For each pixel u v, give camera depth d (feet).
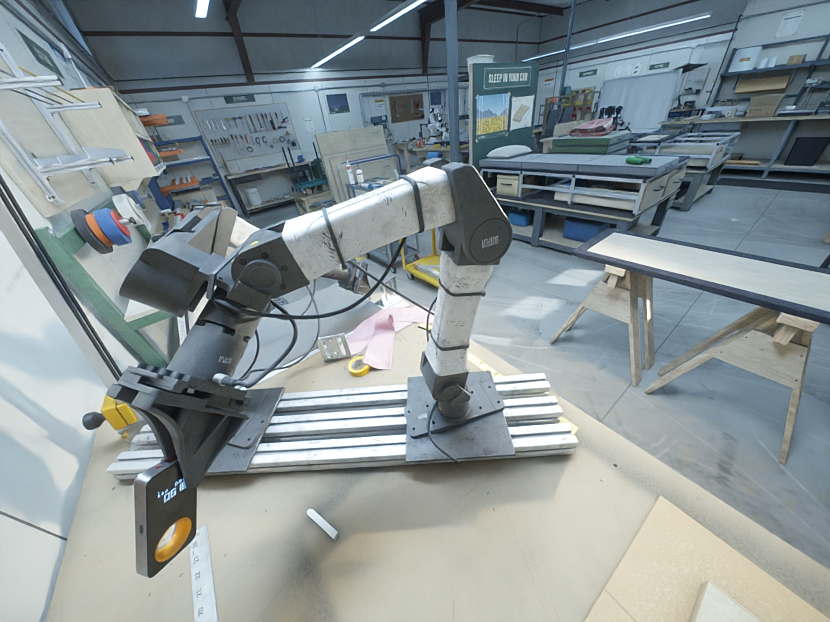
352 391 2.104
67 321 1.633
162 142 16.460
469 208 0.970
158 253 0.830
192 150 18.470
